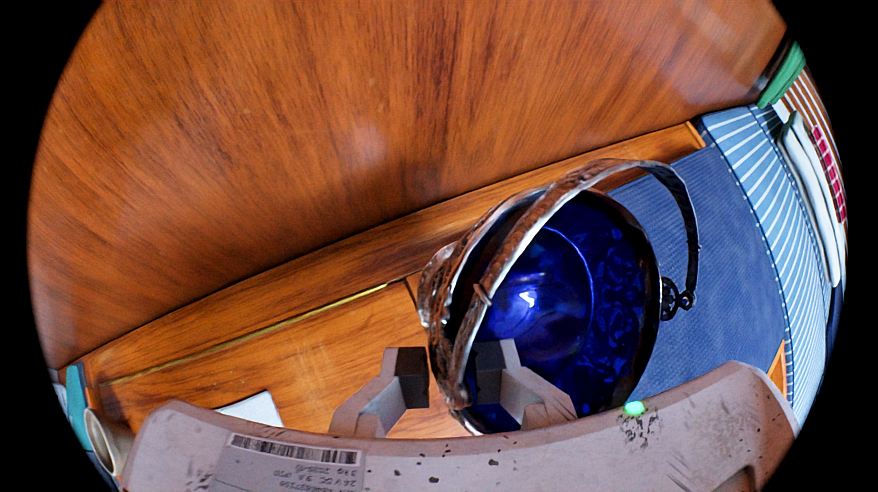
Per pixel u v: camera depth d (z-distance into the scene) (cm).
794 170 45.6
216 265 29.4
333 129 21.5
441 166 32.8
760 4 12.9
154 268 23.2
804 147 36.4
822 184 30.9
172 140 14.1
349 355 32.2
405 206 37.5
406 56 18.2
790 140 41.9
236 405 28.1
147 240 19.6
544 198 7.8
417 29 16.4
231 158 18.7
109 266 18.0
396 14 14.8
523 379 8.7
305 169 23.9
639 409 5.8
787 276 33.8
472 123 28.0
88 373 23.7
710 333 28.4
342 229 35.8
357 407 8.0
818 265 36.8
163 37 8.2
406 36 16.6
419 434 29.3
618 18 19.5
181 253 24.1
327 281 35.1
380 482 5.1
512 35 19.3
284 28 12.5
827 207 30.9
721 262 32.3
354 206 32.5
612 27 20.6
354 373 31.5
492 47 19.9
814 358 24.2
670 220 34.6
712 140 45.9
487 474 5.1
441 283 11.2
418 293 21.5
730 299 30.1
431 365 11.1
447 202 39.4
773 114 62.7
